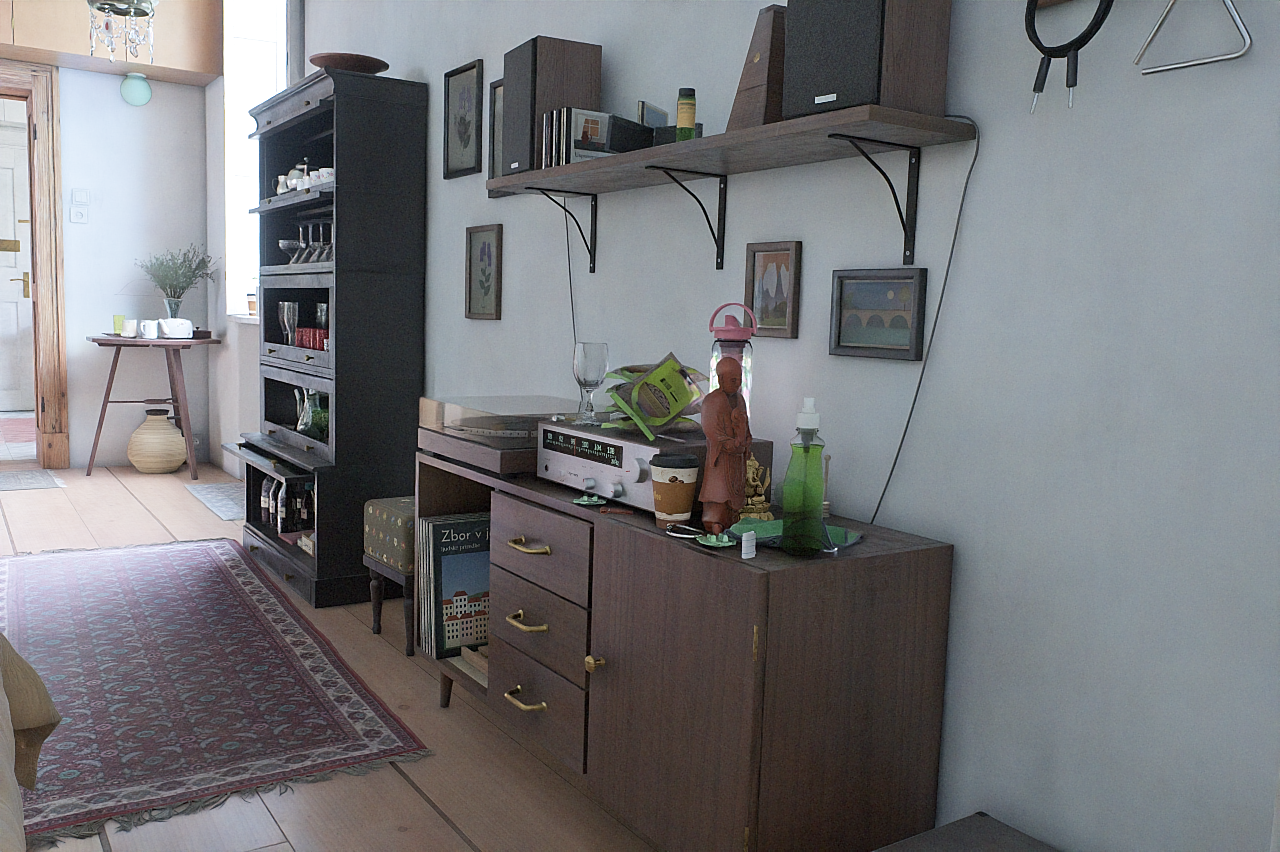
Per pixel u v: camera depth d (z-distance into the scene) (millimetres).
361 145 3238
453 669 2362
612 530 1732
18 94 5737
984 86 1587
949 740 1683
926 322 1694
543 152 2283
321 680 2666
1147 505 1393
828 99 1564
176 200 6006
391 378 3371
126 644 2894
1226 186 1295
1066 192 1478
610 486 1839
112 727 2332
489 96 2942
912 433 1726
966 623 1647
